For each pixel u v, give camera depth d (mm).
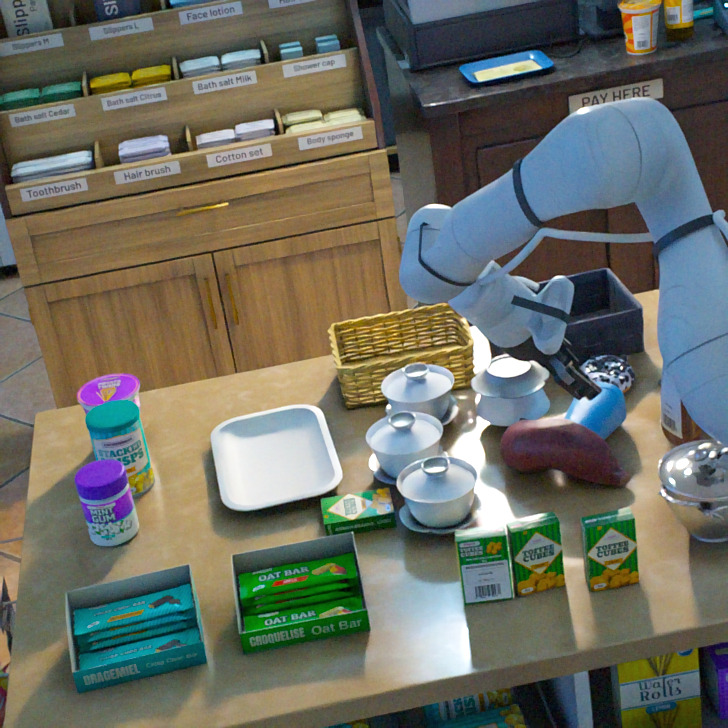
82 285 3472
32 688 1656
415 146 3650
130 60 3546
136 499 1967
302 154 3429
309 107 3528
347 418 2074
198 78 3457
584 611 1635
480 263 1531
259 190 3431
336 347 2117
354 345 2204
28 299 3468
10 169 3489
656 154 1310
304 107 3527
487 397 1964
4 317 4717
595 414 1893
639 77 3390
